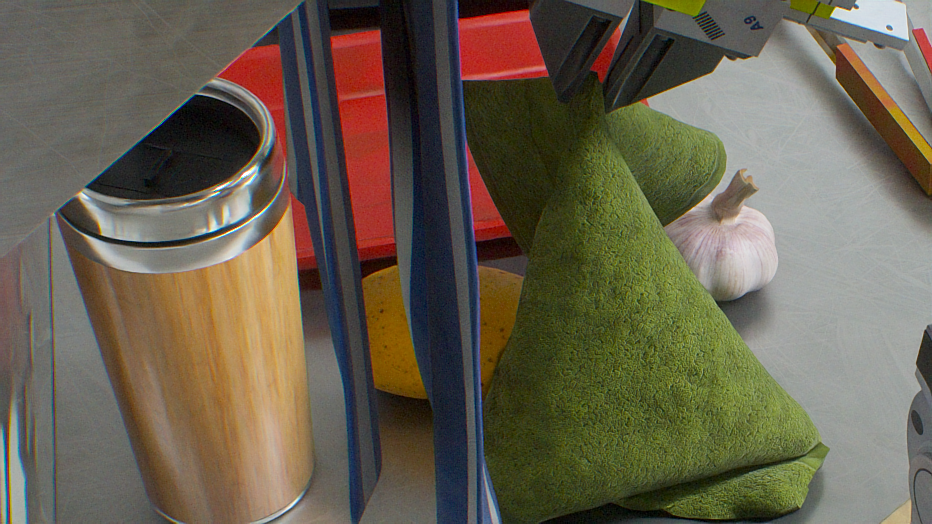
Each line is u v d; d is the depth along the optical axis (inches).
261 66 50.21
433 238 24.51
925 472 33.72
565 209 39.99
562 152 40.85
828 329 46.03
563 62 39.23
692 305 41.08
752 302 46.54
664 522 42.52
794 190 48.89
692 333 41.11
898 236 47.93
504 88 41.12
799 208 48.50
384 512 42.64
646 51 39.22
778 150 49.77
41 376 43.43
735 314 46.30
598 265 40.28
